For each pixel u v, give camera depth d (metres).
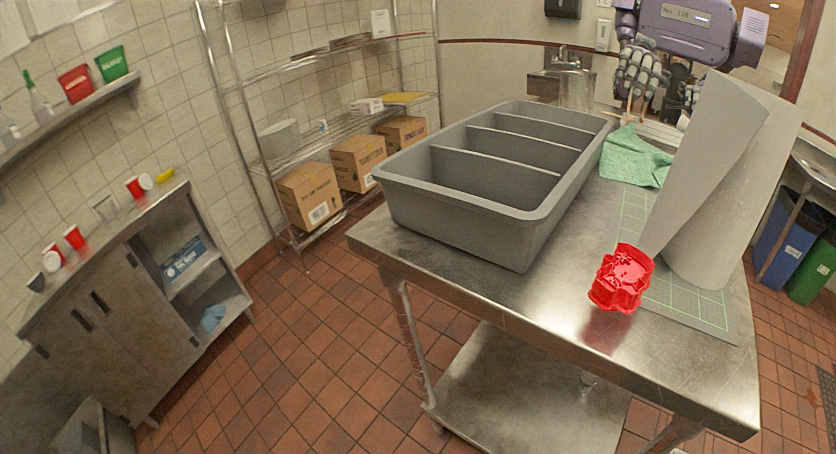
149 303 0.876
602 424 0.887
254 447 1.051
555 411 0.932
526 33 2.077
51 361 0.456
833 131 1.042
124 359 0.787
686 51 1.017
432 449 1.105
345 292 1.695
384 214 0.537
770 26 3.378
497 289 0.401
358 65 1.944
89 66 0.484
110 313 0.702
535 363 1.058
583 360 0.347
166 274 1.011
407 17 2.085
